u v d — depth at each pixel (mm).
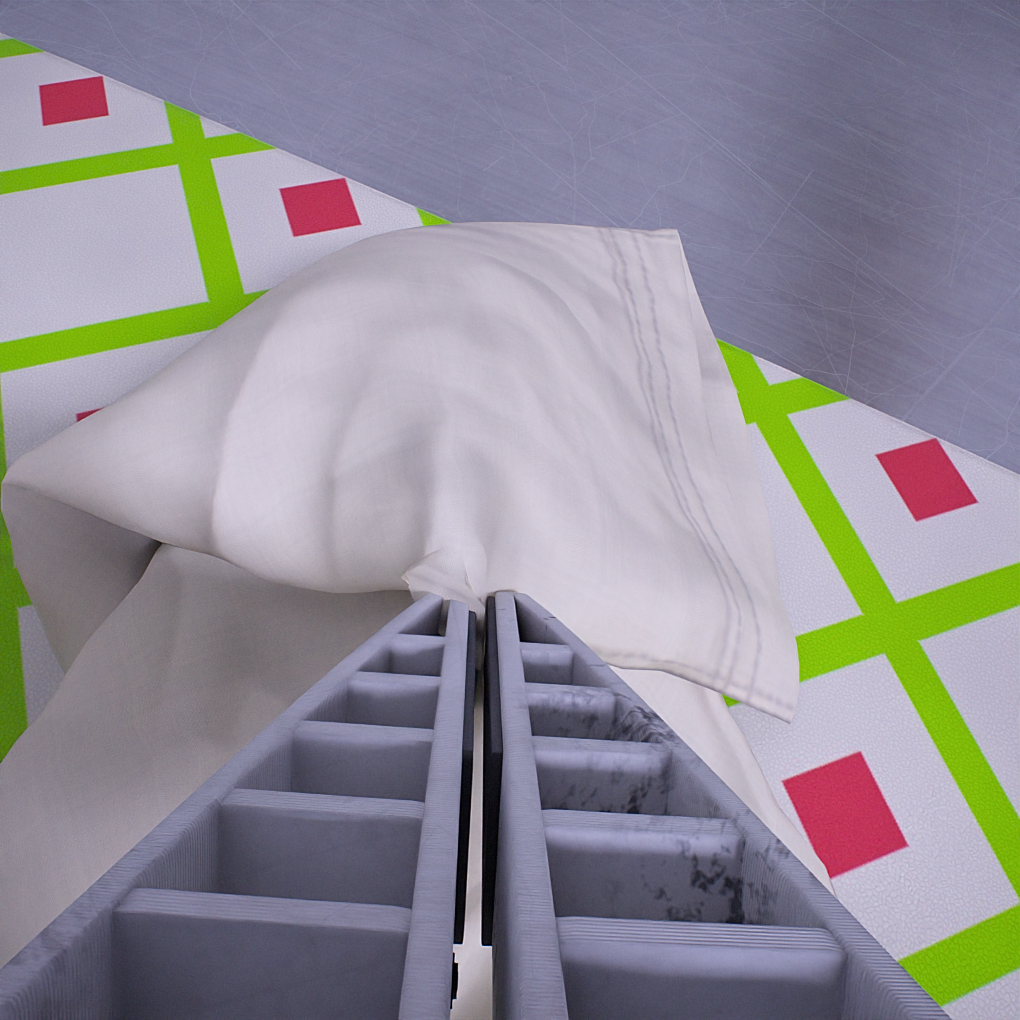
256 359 172
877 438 238
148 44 303
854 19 349
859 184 297
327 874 79
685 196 285
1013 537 226
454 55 313
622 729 109
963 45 347
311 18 317
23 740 157
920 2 360
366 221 263
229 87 294
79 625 178
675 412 223
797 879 73
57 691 162
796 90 320
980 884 181
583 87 310
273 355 172
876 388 252
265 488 163
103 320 236
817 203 290
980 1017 169
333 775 95
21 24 303
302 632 173
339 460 160
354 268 192
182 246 252
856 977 63
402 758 95
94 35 303
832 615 210
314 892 79
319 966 63
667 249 253
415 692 110
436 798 82
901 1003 59
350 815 79
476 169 283
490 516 154
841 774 191
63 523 180
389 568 155
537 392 178
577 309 212
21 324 233
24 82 282
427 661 126
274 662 171
